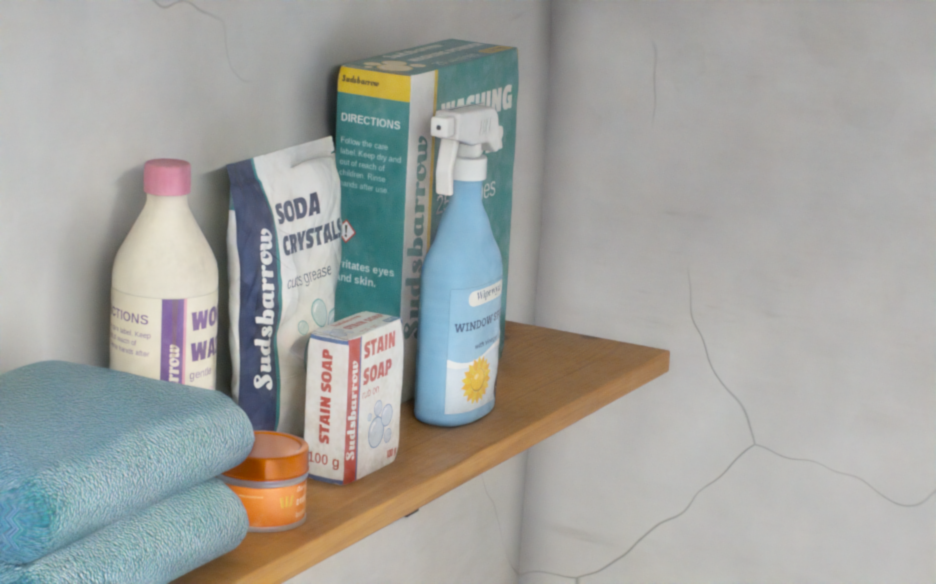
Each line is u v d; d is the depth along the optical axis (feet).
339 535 6.962
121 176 7.172
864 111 8.833
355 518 7.030
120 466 6.128
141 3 7.123
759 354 9.171
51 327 6.995
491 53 8.162
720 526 9.362
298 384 7.514
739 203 9.093
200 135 7.471
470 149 7.713
